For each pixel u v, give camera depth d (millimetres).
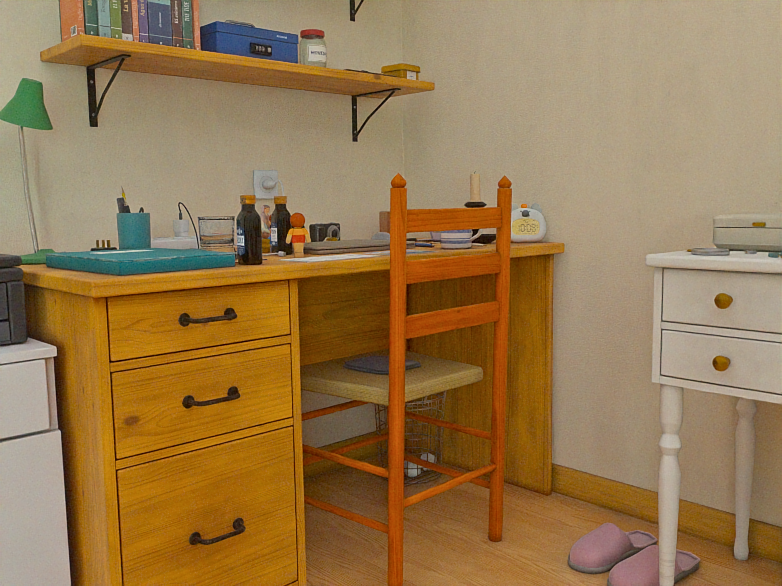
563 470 2273
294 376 1608
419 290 2593
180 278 1380
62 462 1420
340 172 2481
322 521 2122
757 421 1860
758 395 1407
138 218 1741
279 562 1614
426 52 2542
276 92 2292
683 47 1911
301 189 2380
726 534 1928
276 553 1606
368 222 2578
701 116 1894
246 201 1535
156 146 2046
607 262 2120
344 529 2068
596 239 2139
